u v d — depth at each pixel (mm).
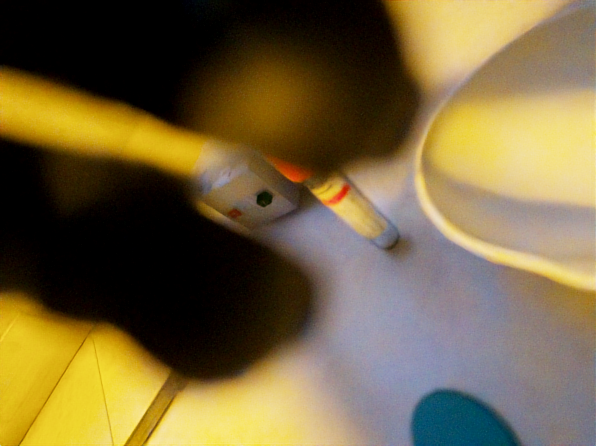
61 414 336
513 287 117
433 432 111
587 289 103
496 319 116
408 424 120
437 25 210
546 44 116
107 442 253
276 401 164
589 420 91
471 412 107
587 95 116
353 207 130
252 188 206
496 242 104
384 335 141
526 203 119
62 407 342
